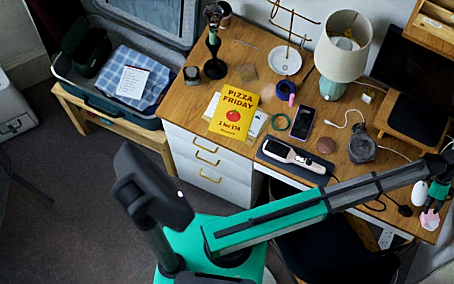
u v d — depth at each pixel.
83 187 2.712
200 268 1.779
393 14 1.892
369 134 2.183
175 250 1.781
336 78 1.946
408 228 2.110
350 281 1.943
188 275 1.560
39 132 2.746
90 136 2.781
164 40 2.333
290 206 1.682
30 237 2.616
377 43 2.060
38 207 2.656
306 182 2.092
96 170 2.743
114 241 2.671
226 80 2.146
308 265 2.255
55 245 2.624
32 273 2.577
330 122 2.170
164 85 2.383
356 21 1.903
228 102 2.118
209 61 2.147
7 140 2.703
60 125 2.771
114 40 2.439
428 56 1.785
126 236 2.686
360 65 1.910
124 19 2.336
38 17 2.284
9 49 2.540
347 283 1.940
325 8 2.003
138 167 1.137
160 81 2.382
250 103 2.131
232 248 1.687
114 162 1.184
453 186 2.183
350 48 1.902
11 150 2.703
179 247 1.786
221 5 2.104
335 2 1.954
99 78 2.323
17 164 2.691
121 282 2.629
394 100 2.139
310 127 2.143
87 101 2.293
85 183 2.719
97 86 2.322
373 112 2.210
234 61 2.172
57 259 2.610
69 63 2.351
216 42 1.972
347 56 1.834
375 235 2.882
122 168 1.157
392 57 1.864
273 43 2.218
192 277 1.561
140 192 1.124
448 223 2.473
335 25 1.935
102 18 2.344
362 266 1.983
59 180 2.703
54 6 2.228
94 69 2.350
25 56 2.621
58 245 2.626
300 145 2.126
